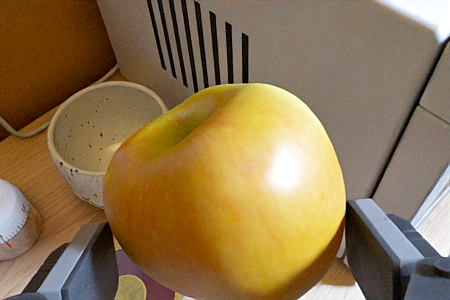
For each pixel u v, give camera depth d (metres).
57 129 0.424
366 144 0.279
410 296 0.082
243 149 0.102
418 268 0.091
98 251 0.120
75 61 0.546
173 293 0.408
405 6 0.206
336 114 0.282
